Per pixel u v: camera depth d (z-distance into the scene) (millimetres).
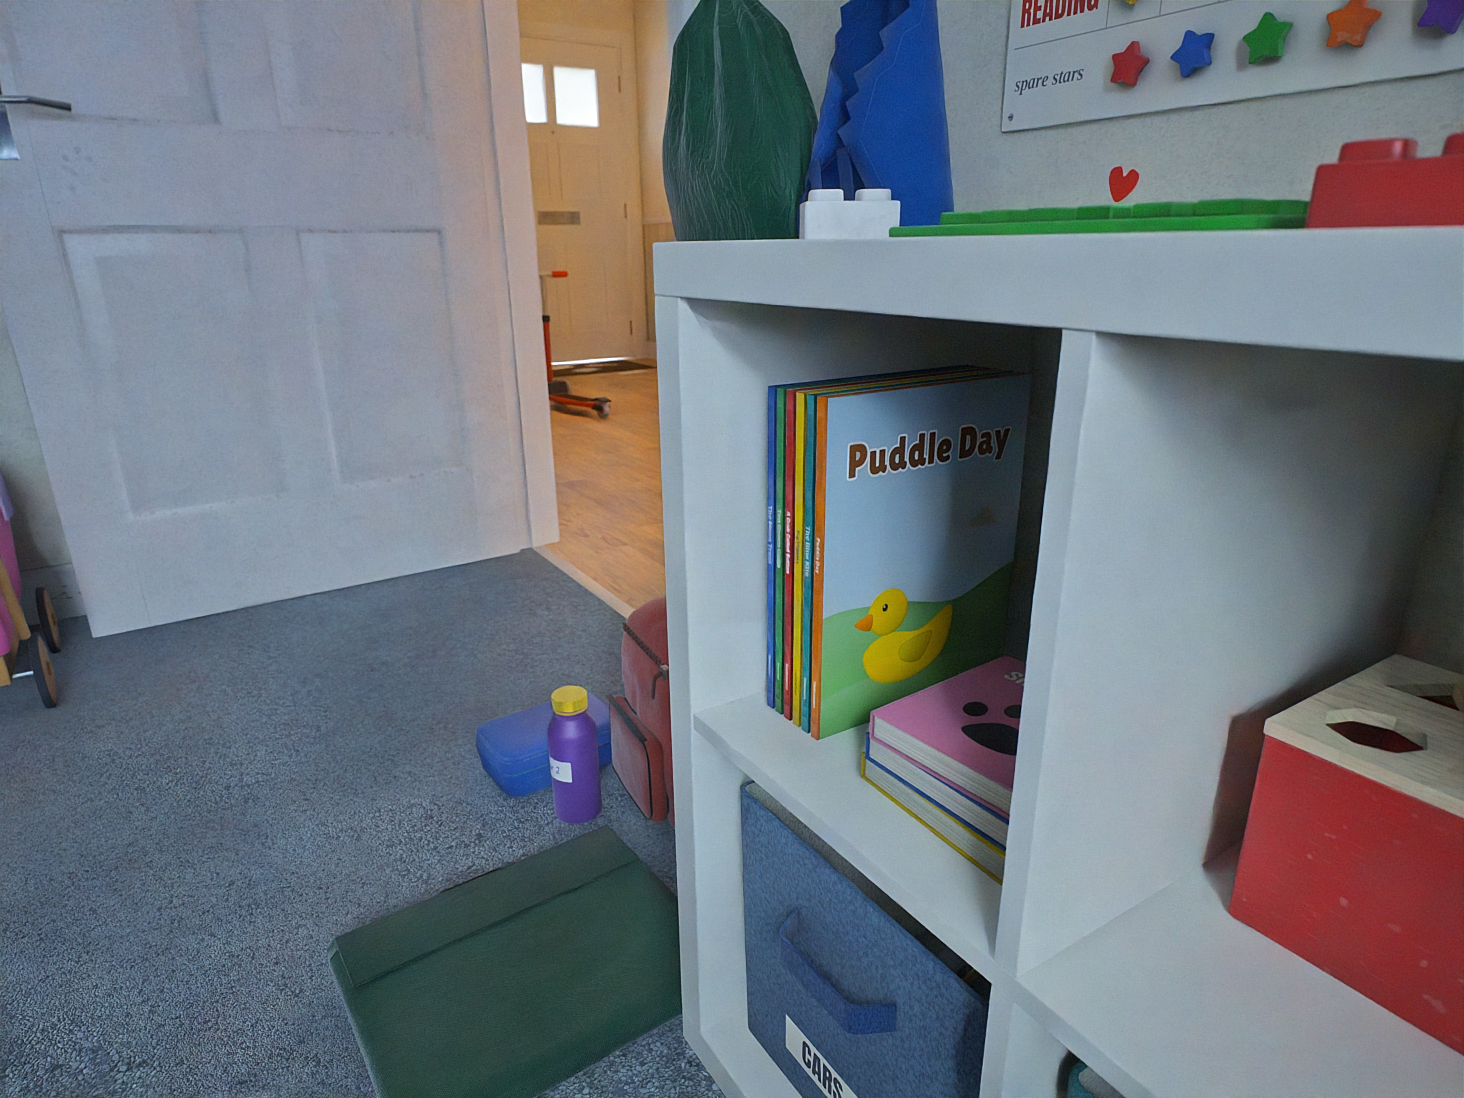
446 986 930
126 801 1331
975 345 823
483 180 2070
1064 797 458
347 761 1429
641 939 984
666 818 1277
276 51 1791
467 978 939
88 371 1752
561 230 5963
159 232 1763
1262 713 557
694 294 628
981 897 544
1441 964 435
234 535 1976
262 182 1829
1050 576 413
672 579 743
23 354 1688
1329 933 478
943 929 529
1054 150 810
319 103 1851
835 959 708
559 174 5855
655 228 6105
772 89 988
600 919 1014
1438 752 453
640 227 6253
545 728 1373
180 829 1265
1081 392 380
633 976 933
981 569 768
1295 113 641
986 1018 563
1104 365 379
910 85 831
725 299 597
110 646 1855
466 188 2054
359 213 1944
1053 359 853
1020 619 949
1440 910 431
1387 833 444
